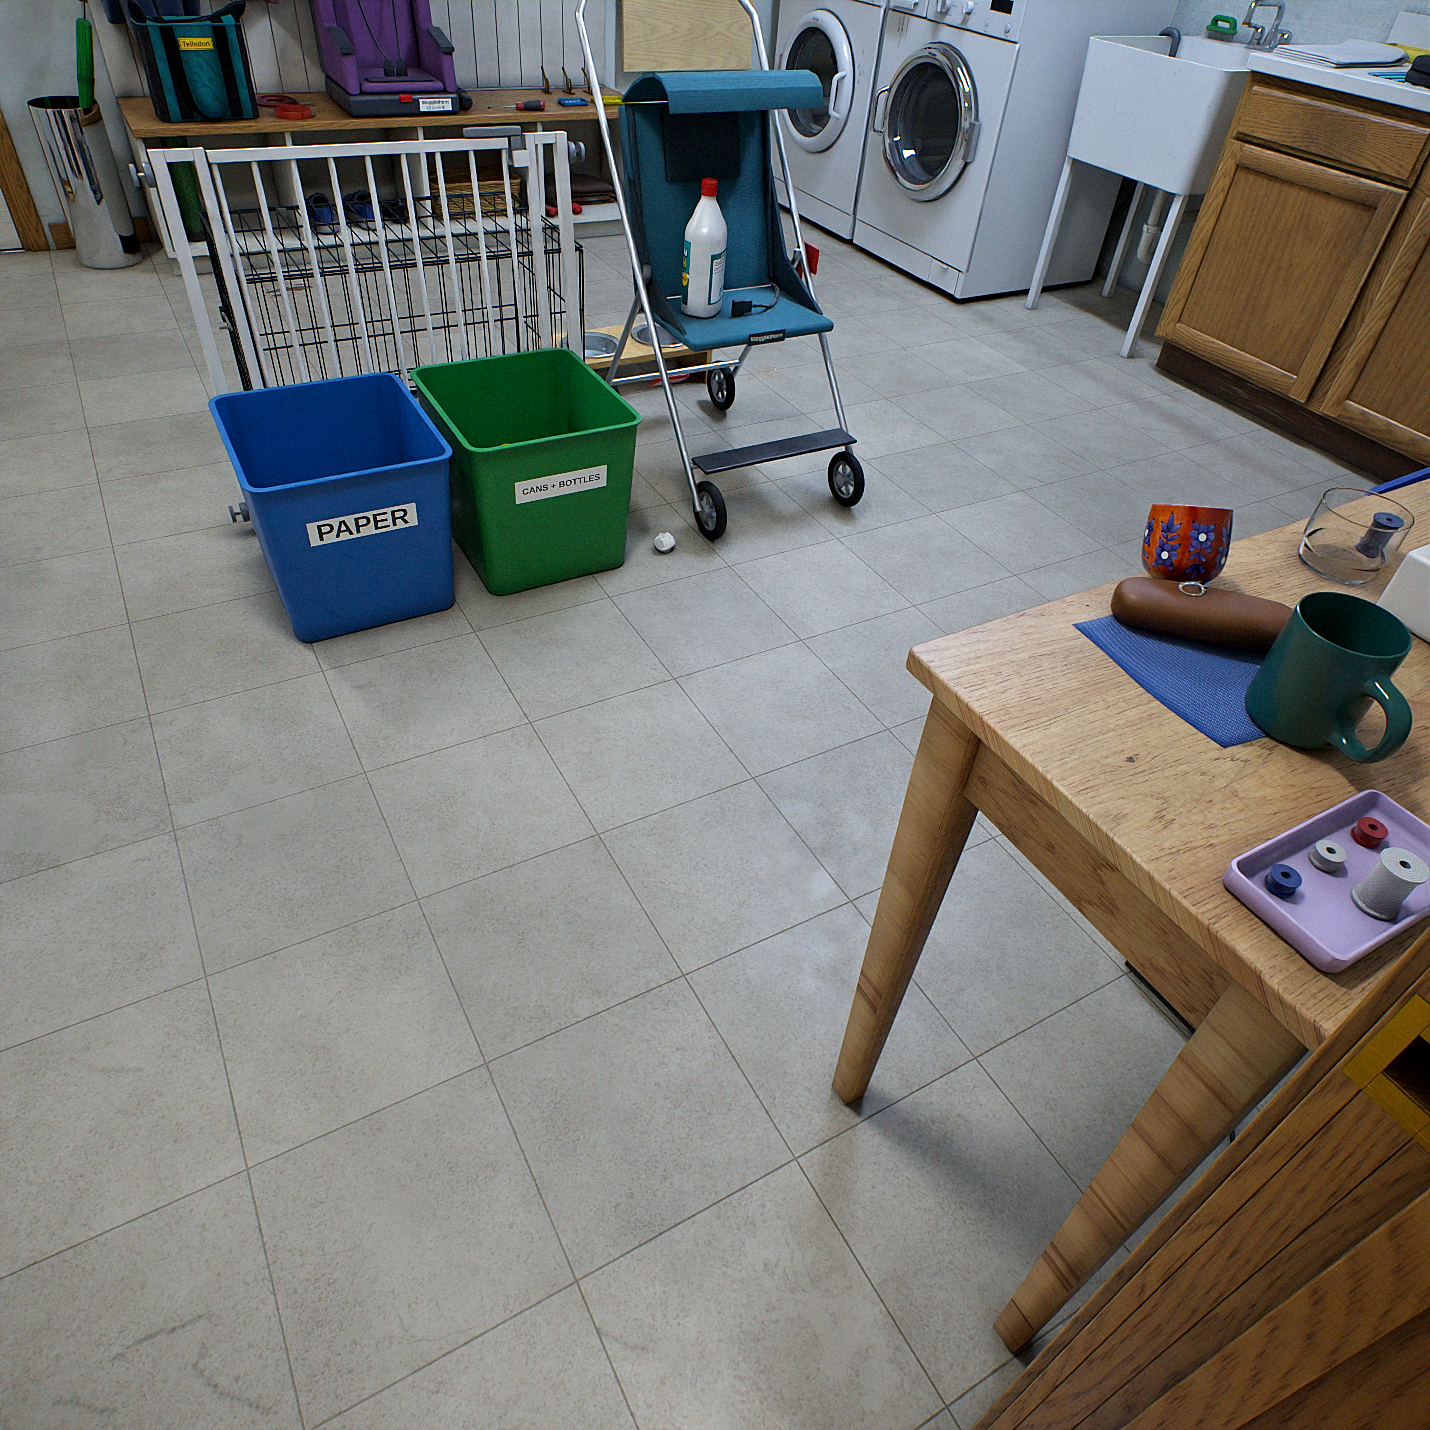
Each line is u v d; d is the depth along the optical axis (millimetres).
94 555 2151
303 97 3518
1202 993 736
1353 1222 448
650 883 1592
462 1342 1098
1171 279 3854
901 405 3025
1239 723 821
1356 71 2640
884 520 2502
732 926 1541
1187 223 3735
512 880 1577
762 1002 1445
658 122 2227
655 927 1530
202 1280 1126
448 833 1640
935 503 2586
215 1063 1317
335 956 1452
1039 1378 731
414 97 3383
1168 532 918
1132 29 3361
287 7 3408
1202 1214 532
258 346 2083
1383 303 2664
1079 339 3553
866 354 3308
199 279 3386
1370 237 2647
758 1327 1130
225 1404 1041
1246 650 900
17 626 1956
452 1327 1108
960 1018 1448
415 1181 1223
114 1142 1232
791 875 1625
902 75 3582
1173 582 910
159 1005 1374
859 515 2512
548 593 2165
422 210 3670
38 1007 1359
